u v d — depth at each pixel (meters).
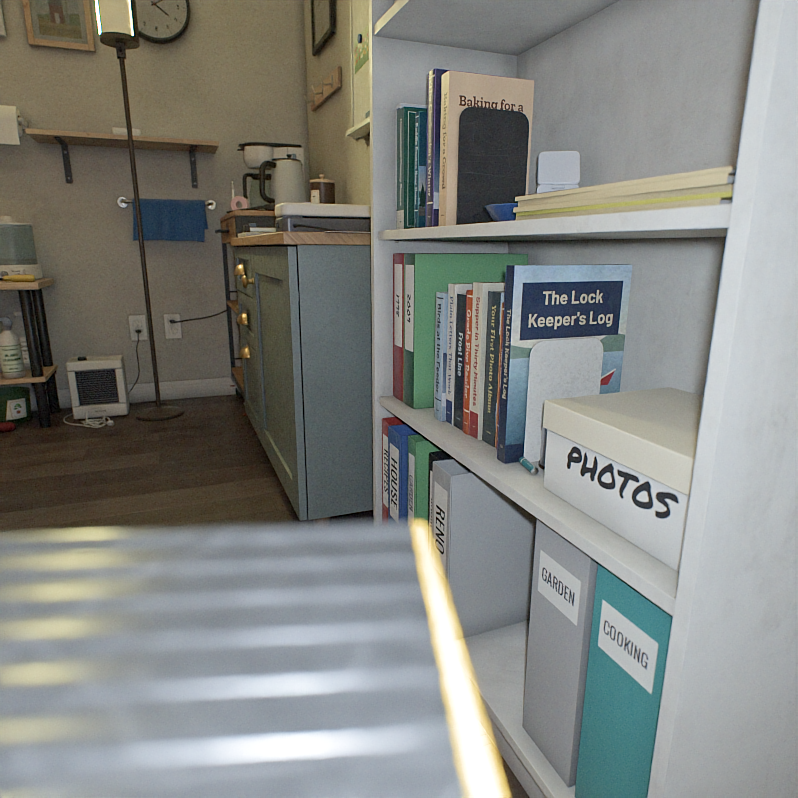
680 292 0.810
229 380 2.903
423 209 1.007
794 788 0.603
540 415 0.804
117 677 0.101
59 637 0.112
